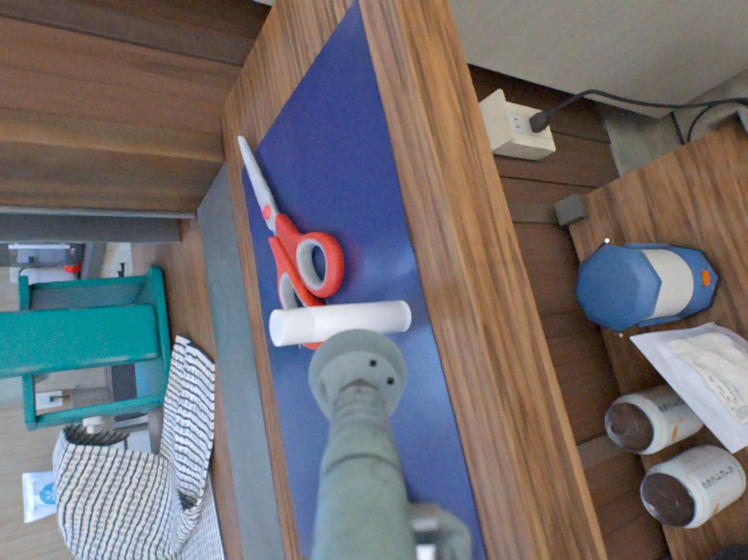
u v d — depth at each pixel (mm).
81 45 450
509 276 228
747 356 516
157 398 720
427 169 232
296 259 325
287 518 386
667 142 988
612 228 677
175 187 504
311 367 164
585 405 676
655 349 490
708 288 558
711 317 582
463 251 218
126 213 530
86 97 438
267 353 406
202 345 574
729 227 563
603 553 207
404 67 243
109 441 813
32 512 2024
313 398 338
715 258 576
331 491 91
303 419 353
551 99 878
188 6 525
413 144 240
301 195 338
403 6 247
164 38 491
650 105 779
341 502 86
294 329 210
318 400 153
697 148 587
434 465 236
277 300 379
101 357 649
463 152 238
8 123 384
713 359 492
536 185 772
